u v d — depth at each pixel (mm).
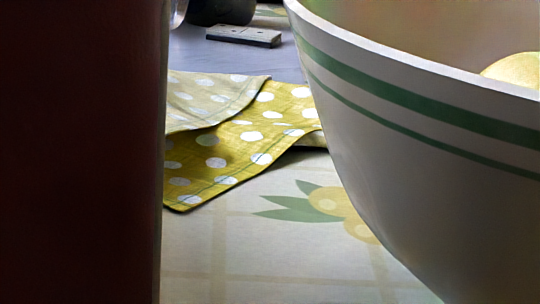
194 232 402
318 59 258
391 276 376
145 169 220
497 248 227
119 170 215
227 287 359
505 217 220
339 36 238
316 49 256
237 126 506
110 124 211
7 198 204
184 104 523
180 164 471
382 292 363
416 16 379
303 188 456
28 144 203
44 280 215
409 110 226
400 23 373
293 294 357
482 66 395
